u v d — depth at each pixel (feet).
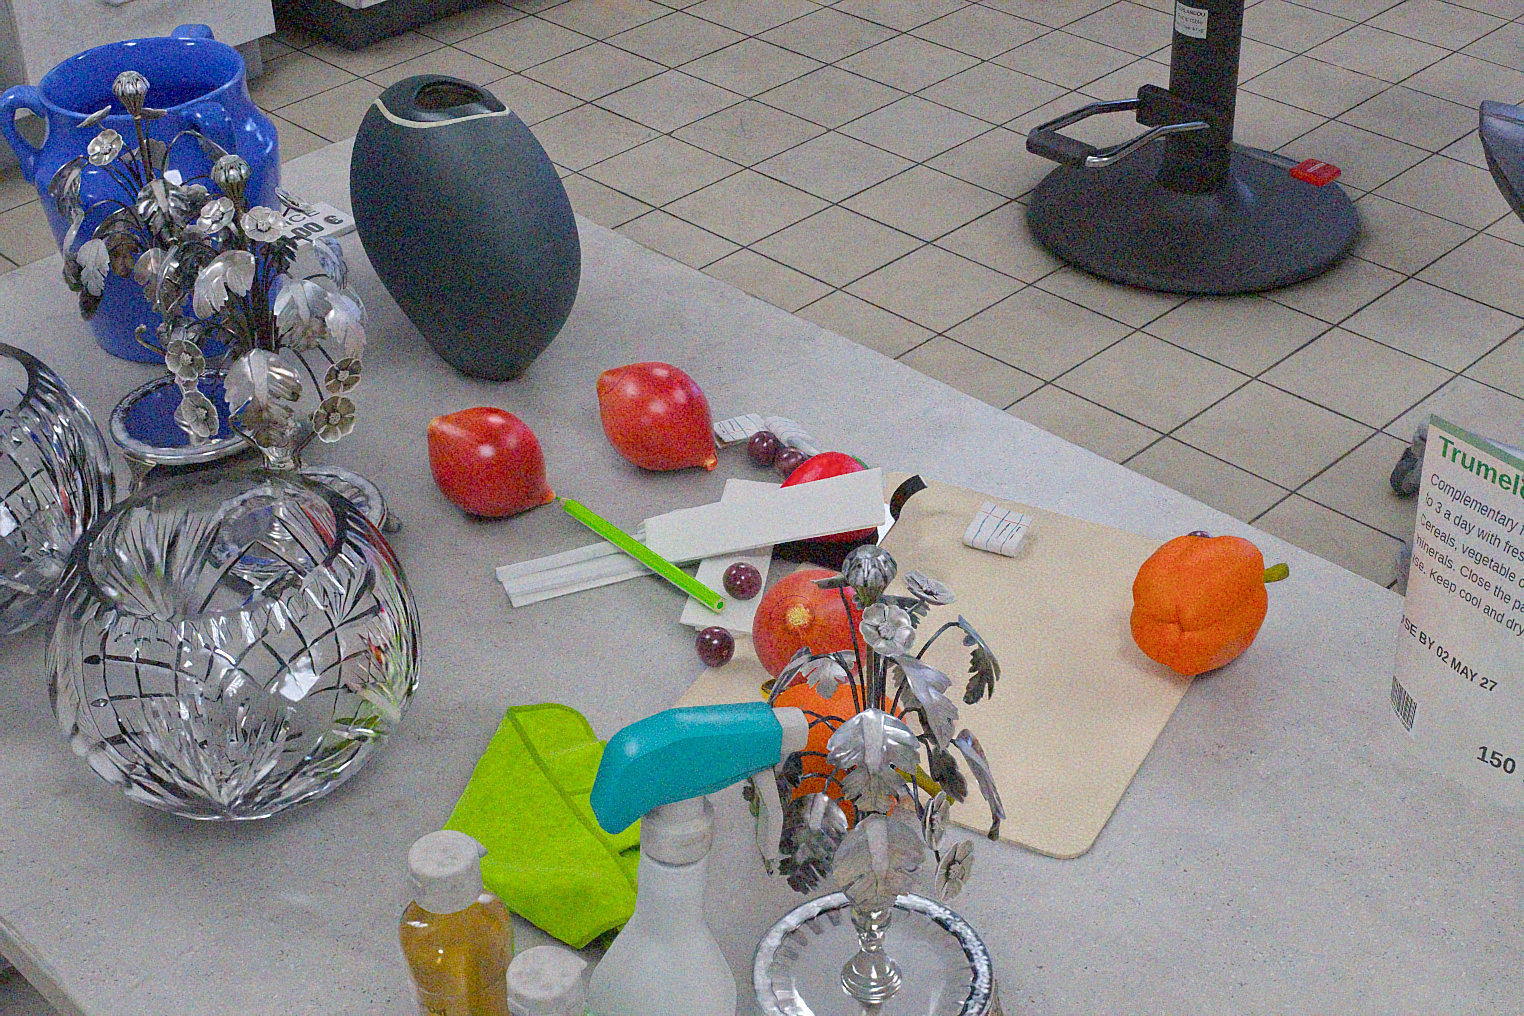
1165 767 4.047
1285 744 4.090
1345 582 4.501
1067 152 10.384
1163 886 3.791
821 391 5.184
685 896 3.057
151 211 4.573
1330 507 9.360
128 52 5.392
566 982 2.901
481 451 4.632
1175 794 3.985
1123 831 3.909
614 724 4.197
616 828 2.968
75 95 5.318
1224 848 3.864
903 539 4.658
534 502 4.757
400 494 4.875
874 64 13.432
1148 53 13.460
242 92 5.222
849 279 11.163
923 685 3.125
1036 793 3.985
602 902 3.688
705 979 3.131
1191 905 3.751
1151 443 9.816
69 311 5.625
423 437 5.068
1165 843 3.880
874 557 3.045
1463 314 10.695
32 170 5.231
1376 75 13.102
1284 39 13.591
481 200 4.848
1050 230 11.353
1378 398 10.075
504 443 4.650
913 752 3.040
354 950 3.721
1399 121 12.555
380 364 5.351
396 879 3.862
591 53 13.709
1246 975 3.613
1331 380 10.218
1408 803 3.945
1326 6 14.024
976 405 5.112
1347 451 9.716
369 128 5.110
